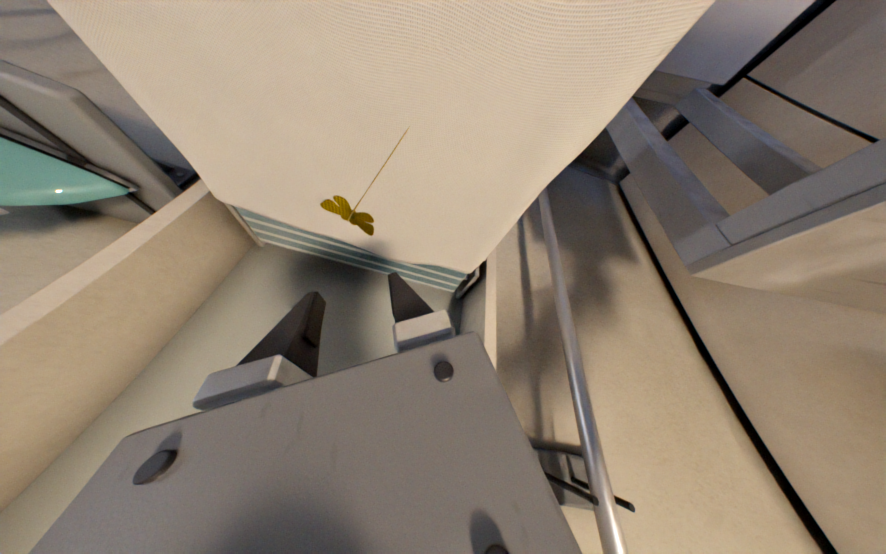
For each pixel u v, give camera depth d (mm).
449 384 61
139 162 238
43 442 208
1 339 173
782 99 558
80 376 213
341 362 312
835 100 493
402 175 193
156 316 253
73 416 218
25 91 193
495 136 155
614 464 362
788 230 208
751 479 421
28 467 206
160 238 236
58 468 217
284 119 169
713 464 414
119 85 449
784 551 376
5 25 441
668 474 380
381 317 360
